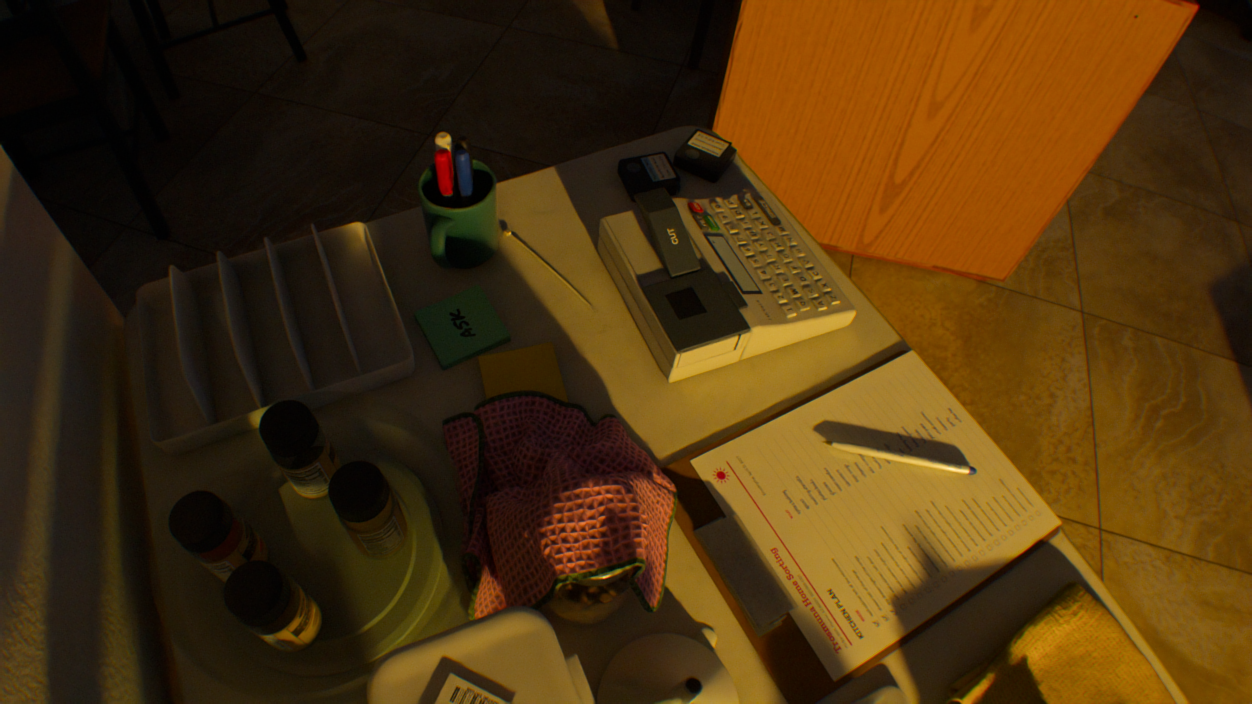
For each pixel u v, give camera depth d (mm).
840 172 1571
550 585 476
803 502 628
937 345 1639
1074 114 1306
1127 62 1192
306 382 650
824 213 1676
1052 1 1152
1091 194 1967
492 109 2121
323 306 748
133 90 1861
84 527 519
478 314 737
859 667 547
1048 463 1461
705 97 2172
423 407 683
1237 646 1211
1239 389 1573
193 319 697
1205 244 1865
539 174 877
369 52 2289
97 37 1555
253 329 729
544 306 757
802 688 538
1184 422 1519
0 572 385
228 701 527
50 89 1440
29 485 459
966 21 1228
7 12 2500
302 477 560
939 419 678
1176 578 1304
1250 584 1285
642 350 726
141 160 1979
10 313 519
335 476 505
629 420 678
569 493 493
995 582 588
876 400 690
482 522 573
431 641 387
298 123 2074
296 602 517
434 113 2106
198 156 1988
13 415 471
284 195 1896
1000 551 600
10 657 361
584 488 495
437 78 2208
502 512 547
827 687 538
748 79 1444
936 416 680
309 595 526
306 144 2019
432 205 709
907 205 1595
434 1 2478
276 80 2199
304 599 498
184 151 2001
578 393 695
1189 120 2220
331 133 2048
